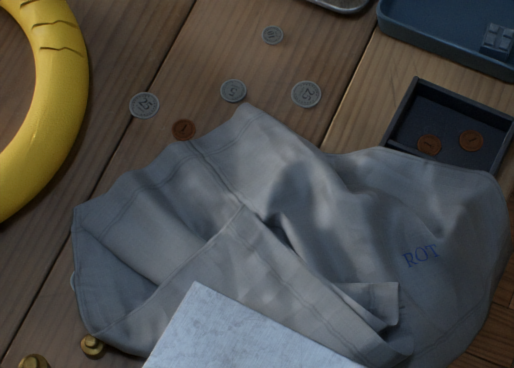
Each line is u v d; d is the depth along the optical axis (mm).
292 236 854
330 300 828
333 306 826
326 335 820
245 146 926
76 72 925
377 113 950
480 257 892
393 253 865
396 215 871
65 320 883
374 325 815
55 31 934
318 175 873
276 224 871
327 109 951
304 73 964
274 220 869
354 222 850
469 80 961
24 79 963
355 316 817
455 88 958
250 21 984
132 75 964
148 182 915
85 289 888
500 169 930
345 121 947
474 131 937
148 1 991
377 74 964
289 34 979
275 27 980
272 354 711
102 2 991
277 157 901
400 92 957
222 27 982
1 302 888
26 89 959
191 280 867
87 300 885
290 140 904
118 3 991
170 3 991
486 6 985
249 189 890
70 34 937
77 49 933
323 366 708
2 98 956
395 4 985
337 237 860
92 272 893
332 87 959
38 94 917
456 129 939
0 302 888
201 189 905
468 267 868
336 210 858
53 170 906
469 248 877
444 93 930
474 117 940
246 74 964
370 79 962
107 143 940
